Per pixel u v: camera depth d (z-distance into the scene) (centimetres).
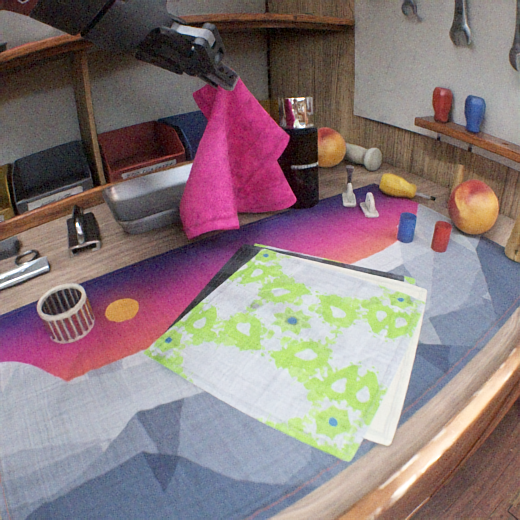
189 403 26.2
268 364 28.8
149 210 54.1
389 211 51.1
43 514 17.3
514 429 104.2
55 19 21.9
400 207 52.2
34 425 23.4
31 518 16.8
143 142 77.1
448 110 49.6
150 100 76.7
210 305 35.0
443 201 54.5
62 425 23.8
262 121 40.8
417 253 41.9
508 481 87.7
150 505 19.1
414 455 20.2
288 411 25.1
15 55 34.0
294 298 35.4
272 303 34.9
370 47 59.9
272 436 23.8
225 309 34.4
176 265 41.5
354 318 32.7
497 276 37.4
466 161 54.2
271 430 24.2
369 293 35.5
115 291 37.8
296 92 83.9
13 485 18.6
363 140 72.5
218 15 46.8
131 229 47.0
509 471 90.7
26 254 45.2
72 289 33.6
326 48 70.2
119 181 58.0
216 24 50.3
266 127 41.1
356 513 17.2
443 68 49.6
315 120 82.4
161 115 80.0
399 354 28.9
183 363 29.0
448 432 20.9
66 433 23.2
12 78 56.2
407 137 62.9
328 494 20.0
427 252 42.0
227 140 42.5
